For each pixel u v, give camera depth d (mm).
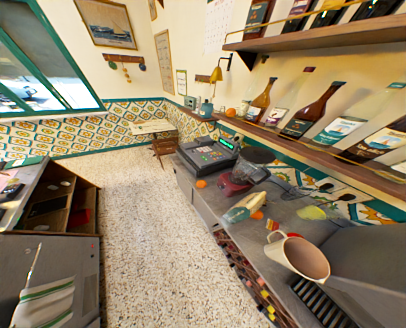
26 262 585
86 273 844
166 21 1100
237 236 560
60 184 1223
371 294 281
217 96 977
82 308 713
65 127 1812
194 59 1011
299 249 437
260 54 596
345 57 398
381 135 329
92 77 1505
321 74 458
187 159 953
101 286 947
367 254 363
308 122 457
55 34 1170
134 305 878
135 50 1471
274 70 577
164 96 2030
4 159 1818
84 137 2039
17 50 1163
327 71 443
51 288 578
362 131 436
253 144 884
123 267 1042
